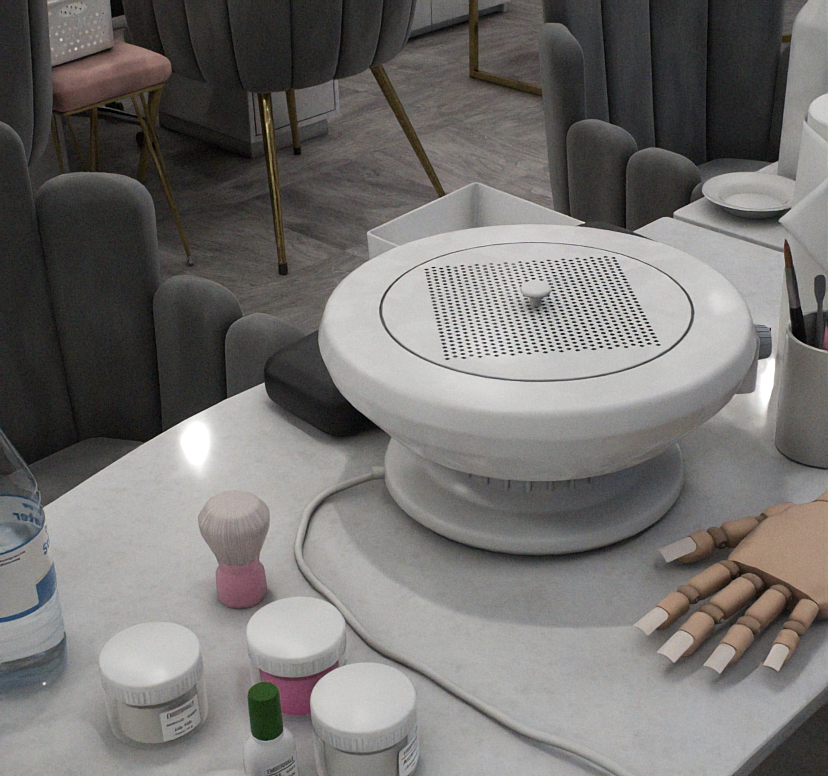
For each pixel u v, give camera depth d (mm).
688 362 941
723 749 834
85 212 1619
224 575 950
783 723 852
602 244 1108
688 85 2430
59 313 1669
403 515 1049
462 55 4646
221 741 849
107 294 1658
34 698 886
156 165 3114
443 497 1027
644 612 945
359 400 949
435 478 1045
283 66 3060
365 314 1013
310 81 3116
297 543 1011
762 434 1135
